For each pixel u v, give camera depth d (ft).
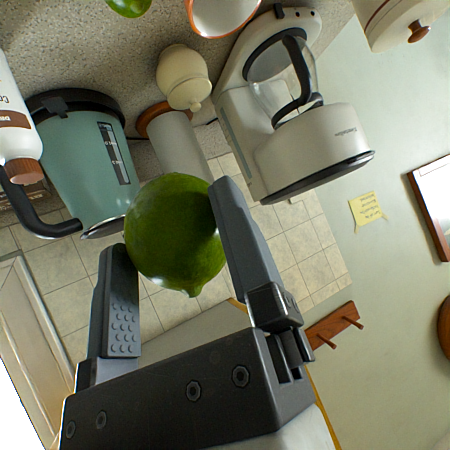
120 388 0.218
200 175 1.721
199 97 1.315
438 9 1.096
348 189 2.756
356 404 2.504
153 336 1.990
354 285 2.647
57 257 1.851
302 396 0.209
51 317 1.823
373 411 2.555
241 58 1.383
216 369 0.183
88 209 1.264
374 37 1.175
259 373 0.167
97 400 0.225
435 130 3.289
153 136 1.745
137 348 0.333
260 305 0.217
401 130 3.100
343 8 1.482
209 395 0.177
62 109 1.145
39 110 1.207
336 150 1.250
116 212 1.296
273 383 0.169
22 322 1.734
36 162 0.869
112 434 0.203
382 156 2.959
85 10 0.893
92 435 0.212
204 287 2.151
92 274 1.908
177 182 0.353
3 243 1.762
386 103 3.071
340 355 2.508
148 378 0.209
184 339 1.711
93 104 1.299
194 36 1.222
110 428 0.206
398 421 2.635
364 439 2.490
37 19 0.852
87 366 0.283
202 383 0.184
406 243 2.928
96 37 1.014
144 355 1.725
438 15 1.158
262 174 1.602
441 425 2.809
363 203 2.790
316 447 0.178
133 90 1.422
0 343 1.903
